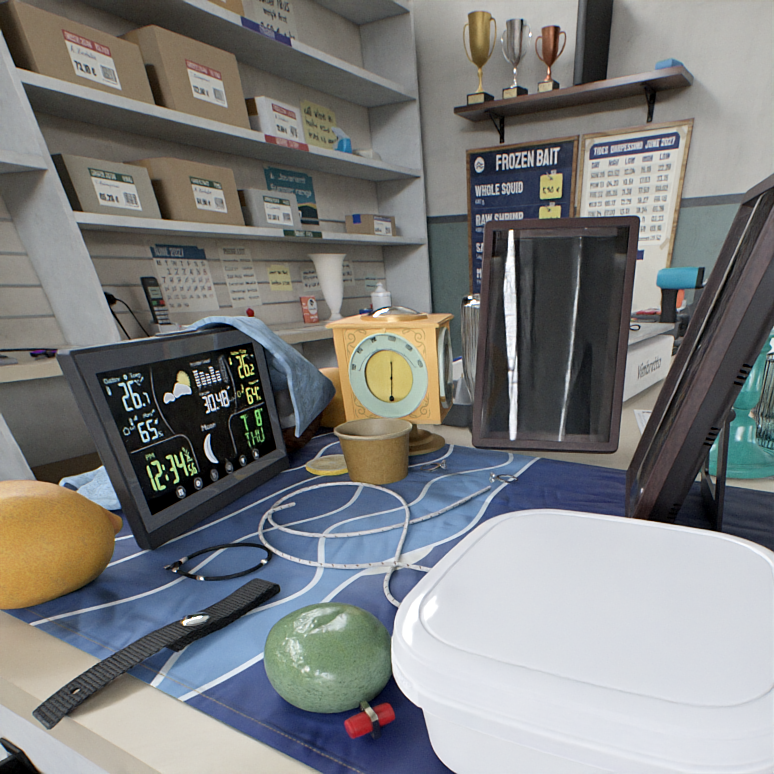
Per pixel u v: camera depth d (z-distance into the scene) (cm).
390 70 232.4
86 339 163.4
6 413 161.2
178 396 40.6
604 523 25.6
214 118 168.9
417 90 232.0
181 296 194.6
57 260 151.8
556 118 219.5
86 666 28.2
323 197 235.2
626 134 210.4
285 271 228.0
